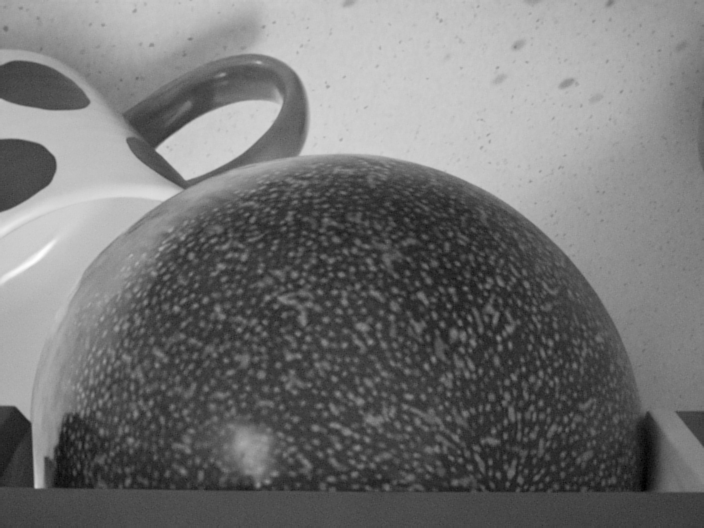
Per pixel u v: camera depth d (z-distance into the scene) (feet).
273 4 1.496
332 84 1.601
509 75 1.733
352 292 0.554
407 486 0.535
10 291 1.492
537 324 0.570
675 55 1.866
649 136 1.936
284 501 0.412
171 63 1.474
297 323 0.550
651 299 2.164
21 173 1.205
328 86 1.599
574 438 0.560
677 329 2.250
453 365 0.547
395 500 0.414
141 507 0.407
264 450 0.538
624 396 0.592
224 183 0.627
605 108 1.857
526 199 1.882
